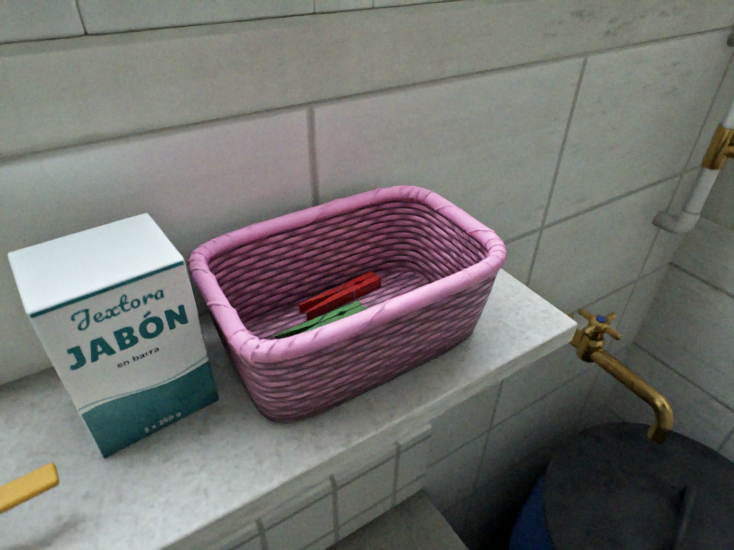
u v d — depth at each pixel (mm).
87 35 296
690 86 623
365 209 400
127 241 274
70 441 304
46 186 290
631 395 1064
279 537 633
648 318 972
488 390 761
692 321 898
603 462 829
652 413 1033
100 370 264
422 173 450
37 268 253
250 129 340
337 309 382
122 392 279
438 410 343
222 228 368
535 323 396
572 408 1025
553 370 862
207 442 305
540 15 436
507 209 548
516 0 428
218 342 373
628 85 551
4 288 307
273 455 299
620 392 1087
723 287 833
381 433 317
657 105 605
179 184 333
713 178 684
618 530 738
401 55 380
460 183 484
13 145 276
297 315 390
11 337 325
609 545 721
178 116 315
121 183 312
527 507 875
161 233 281
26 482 248
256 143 348
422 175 451
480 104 445
